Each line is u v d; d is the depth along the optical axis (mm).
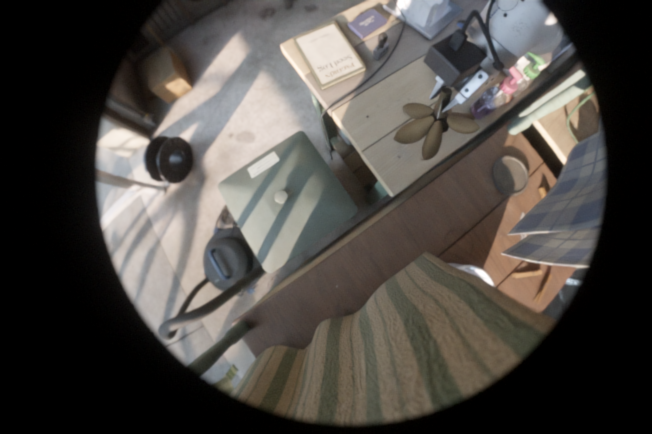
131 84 1454
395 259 513
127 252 1296
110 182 957
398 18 644
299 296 493
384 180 533
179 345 1173
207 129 1496
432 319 161
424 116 390
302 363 272
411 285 247
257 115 1520
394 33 630
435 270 247
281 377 239
